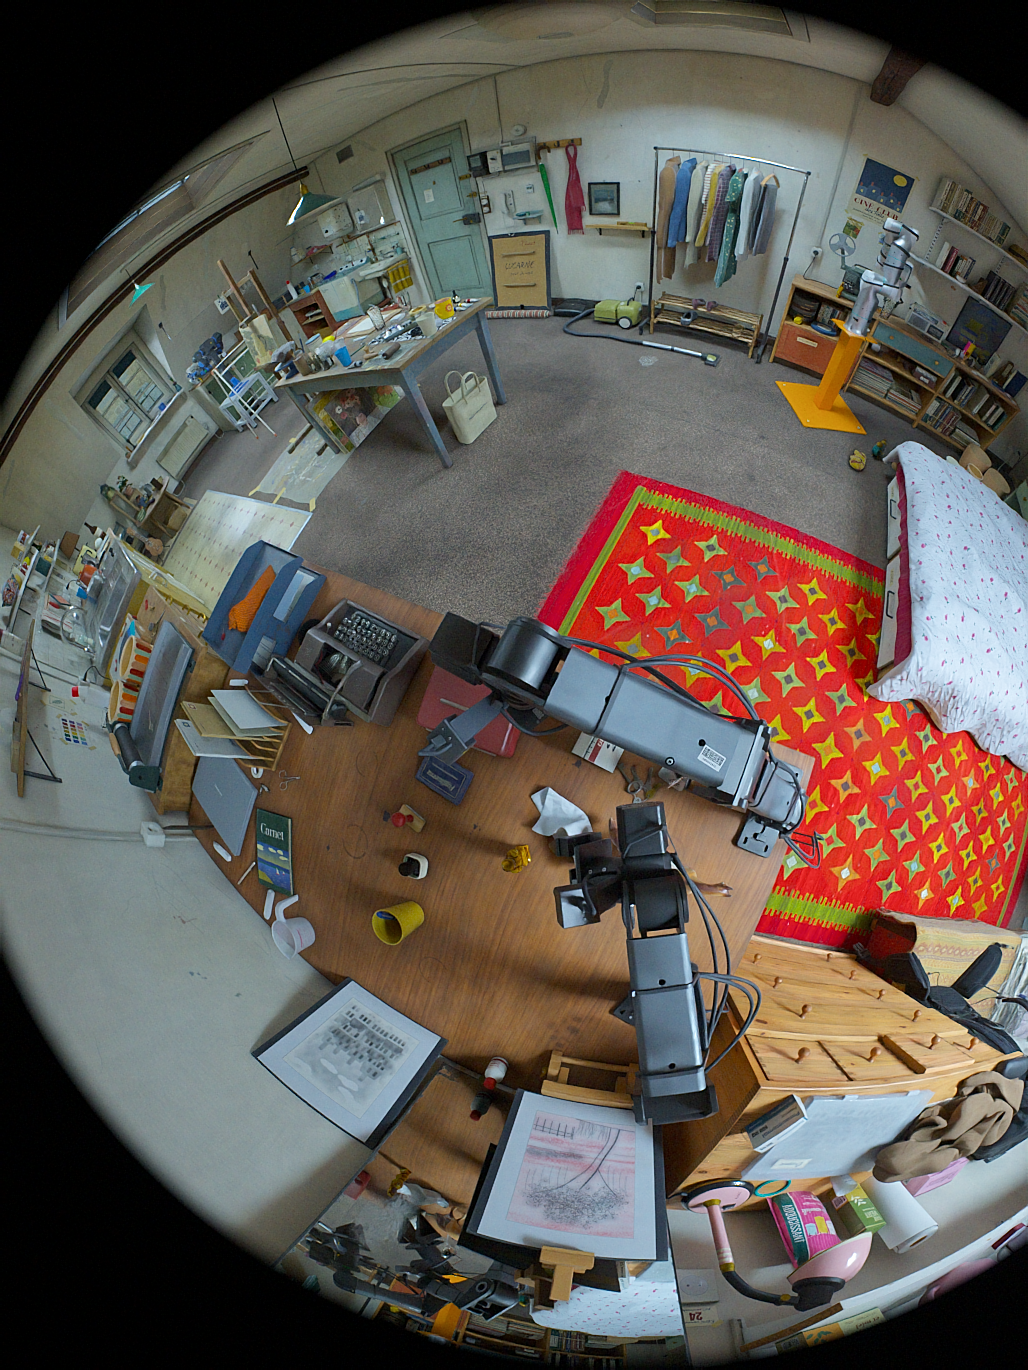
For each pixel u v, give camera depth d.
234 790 0.662
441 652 0.354
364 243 1.587
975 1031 0.535
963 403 1.653
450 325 1.208
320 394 1.524
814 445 1.933
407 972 0.600
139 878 0.322
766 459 1.877
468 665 0.350
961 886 1.277
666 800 0.714
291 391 1.321
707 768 0.326
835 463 1.898
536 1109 0.408
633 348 2.193
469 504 1.776
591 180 1.194
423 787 0.712
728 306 2.088
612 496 1.775
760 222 1.131
